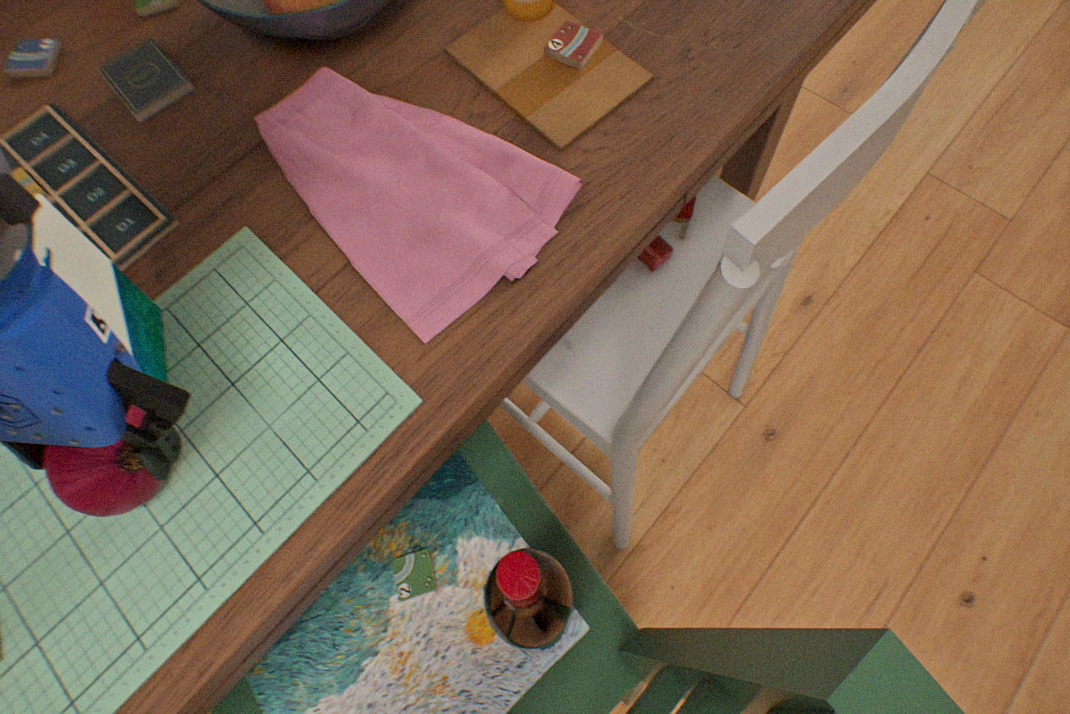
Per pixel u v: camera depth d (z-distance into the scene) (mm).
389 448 485
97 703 419
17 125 653
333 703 671
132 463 425
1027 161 1475
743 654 328
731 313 436
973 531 1141
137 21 712
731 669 323
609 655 677
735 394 1259
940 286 1352
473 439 787
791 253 874
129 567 456
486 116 622
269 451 487
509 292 537
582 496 1209
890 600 1102
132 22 711
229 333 532
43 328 314
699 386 1288
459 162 578
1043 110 1534
